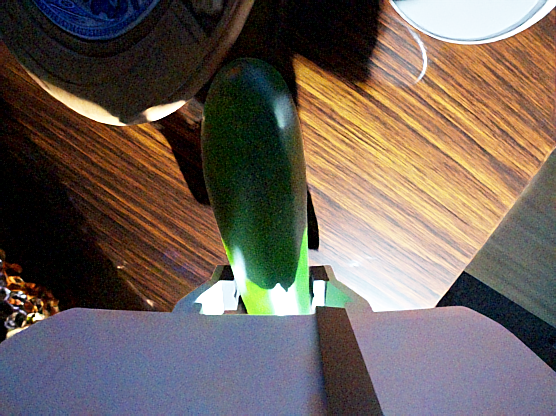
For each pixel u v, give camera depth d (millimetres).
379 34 95
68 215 153
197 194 132
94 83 91
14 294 125
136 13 84
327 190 120
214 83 68
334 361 52
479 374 53
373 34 95
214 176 73
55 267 162
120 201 142
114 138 129
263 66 68
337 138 111
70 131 132
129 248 153
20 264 136
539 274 294
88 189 143
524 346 60
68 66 91
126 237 150
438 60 94
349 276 134
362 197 119
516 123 96
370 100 104
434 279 127
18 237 148
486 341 62
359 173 115
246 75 64
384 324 69
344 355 54
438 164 108
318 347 62
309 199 123
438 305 963
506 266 298
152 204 139
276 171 71
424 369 55
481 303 930
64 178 143
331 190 120
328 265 122
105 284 169
